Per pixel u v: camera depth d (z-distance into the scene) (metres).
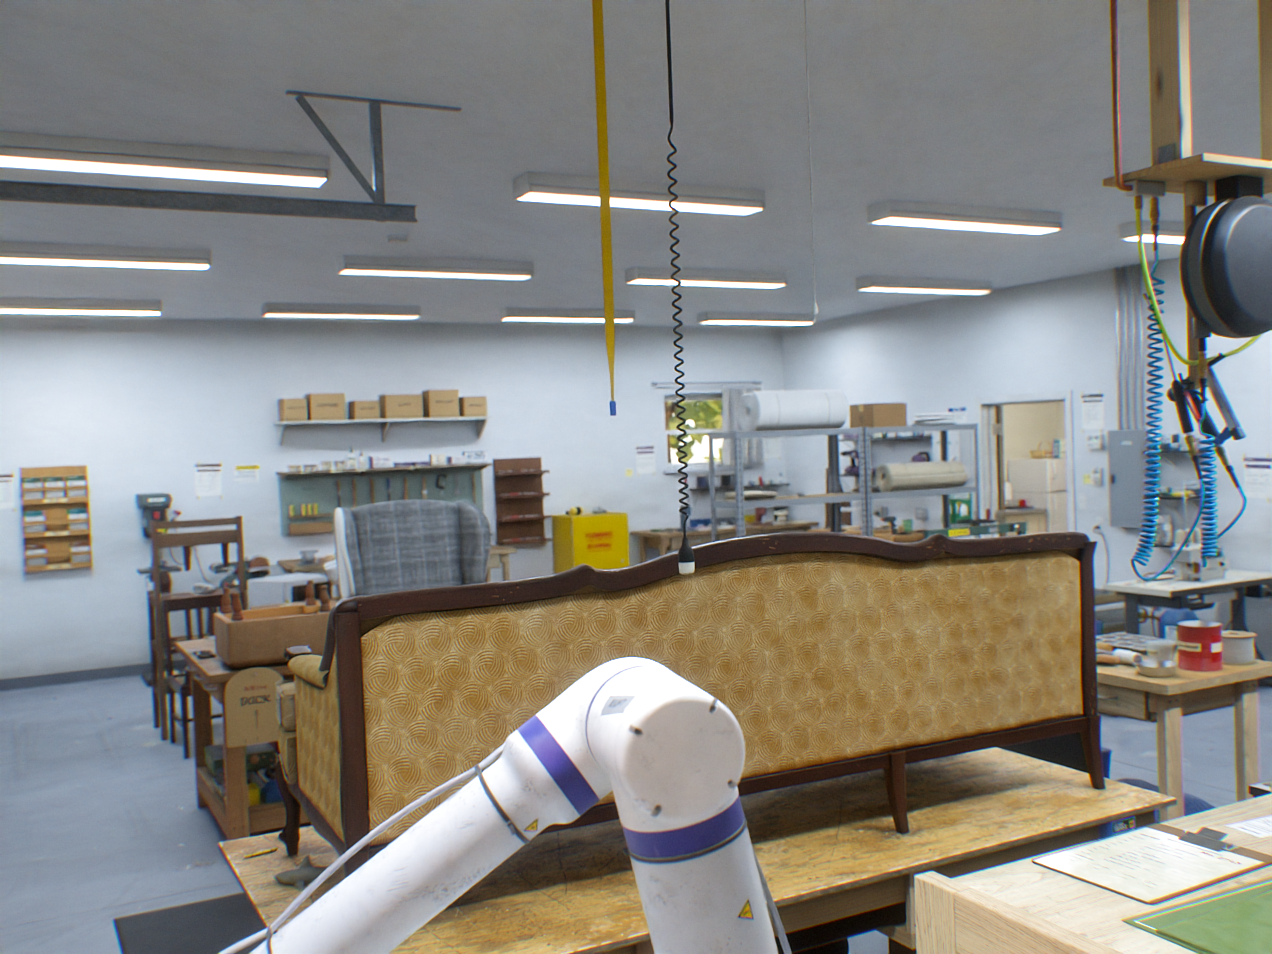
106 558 10.074
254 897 2.965
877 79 4.099
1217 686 4.633
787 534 3.072
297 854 3.273
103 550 10.063
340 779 2.631
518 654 2.792
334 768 2.701
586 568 2.835
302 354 10.816
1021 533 8.031
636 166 5.255
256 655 5.393
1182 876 1.864
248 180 4.849
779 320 11.693
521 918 2.770
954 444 10.718
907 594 3.293
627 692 1.152
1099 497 9.520
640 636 2.928
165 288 8.439
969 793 3.594
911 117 4.611
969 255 8.311
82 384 9.976
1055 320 9.827
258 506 10.649
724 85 4.102
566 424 12.041
